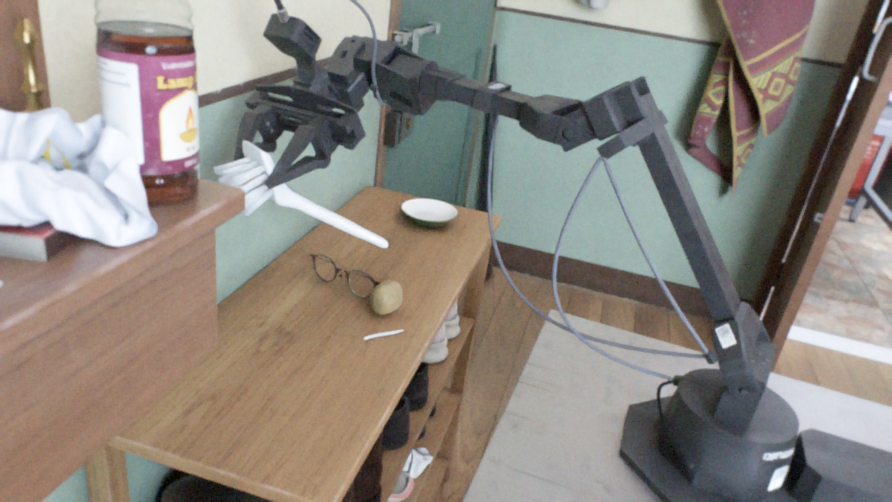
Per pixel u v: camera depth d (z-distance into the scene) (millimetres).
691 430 690
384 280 1053
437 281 1073
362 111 1292
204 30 758
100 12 605
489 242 1274
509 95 729
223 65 810
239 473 659
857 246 3555
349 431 733
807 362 2393
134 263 418
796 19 1931
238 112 866
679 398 713
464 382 1507
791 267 2268
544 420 771
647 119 642
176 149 466
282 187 744
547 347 912
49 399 390
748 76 1987
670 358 929
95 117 456
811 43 2130
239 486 659
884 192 4320
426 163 1872
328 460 690
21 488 385
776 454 666
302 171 730
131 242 424
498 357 2157
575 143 664
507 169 2566
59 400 398
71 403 409
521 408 785
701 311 2579
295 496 644
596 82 2353
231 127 858
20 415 371
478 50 2141
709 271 662
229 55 817
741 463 666
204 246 512
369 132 1358
